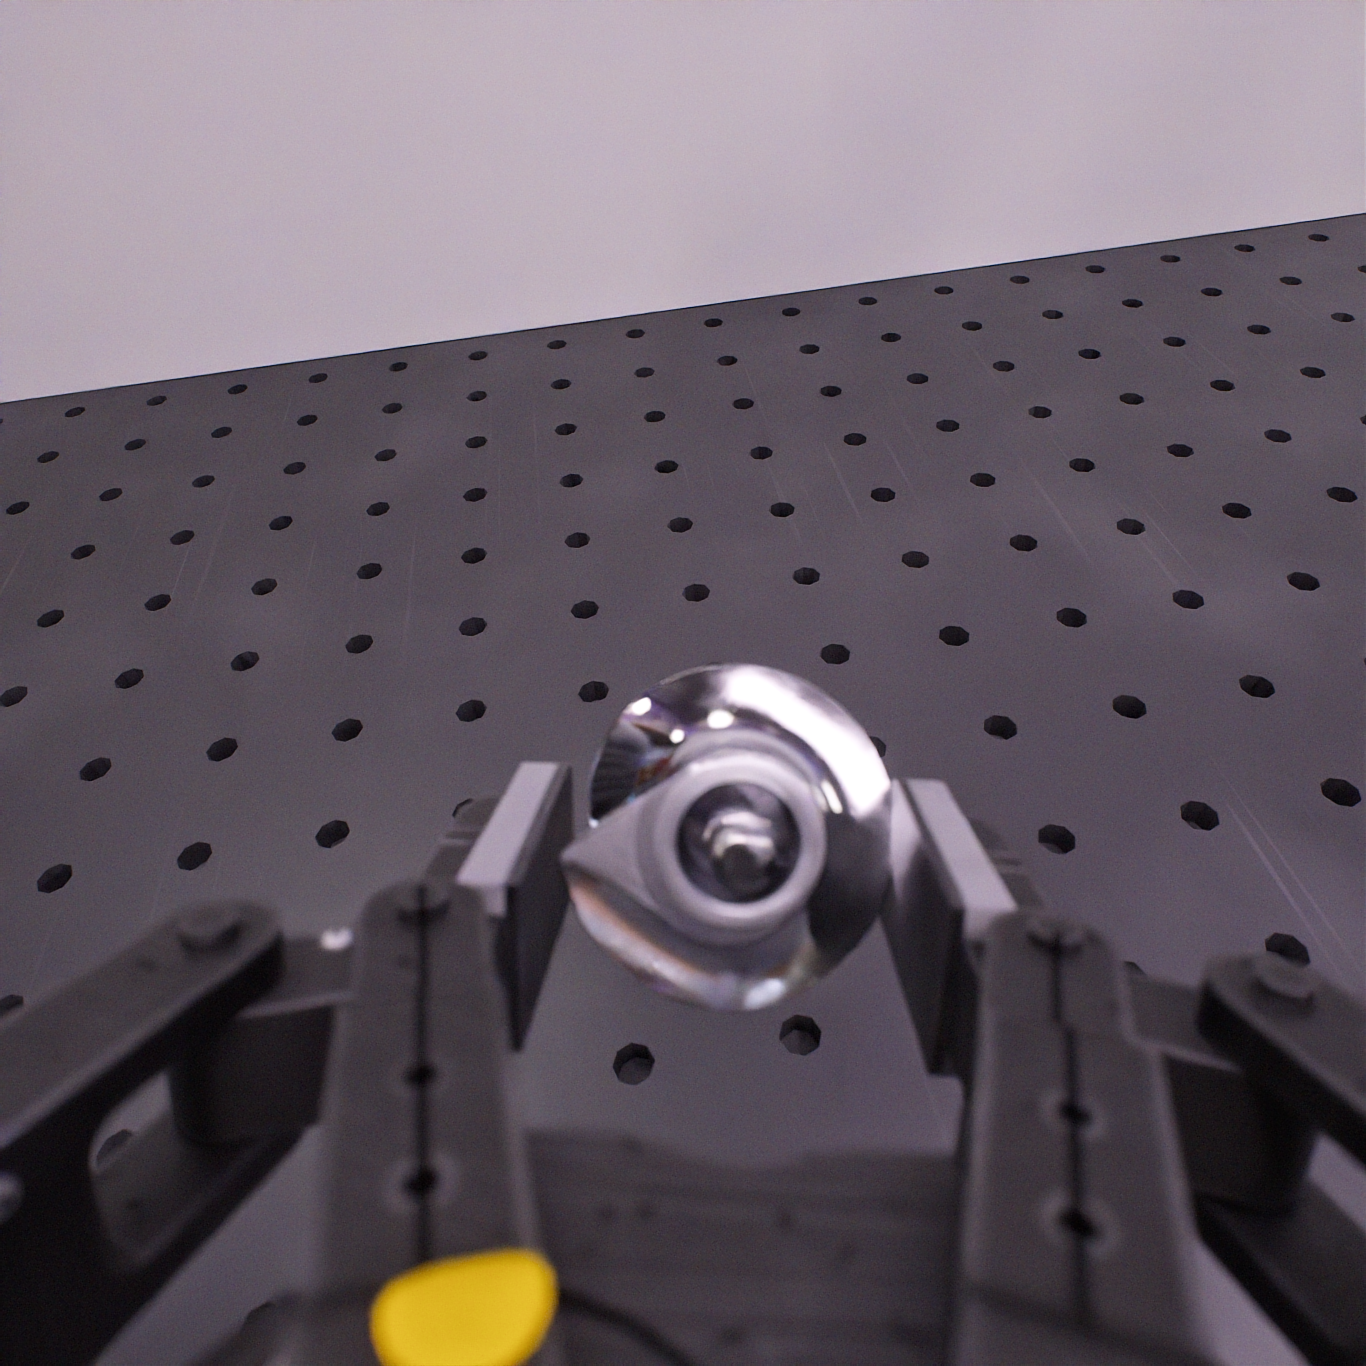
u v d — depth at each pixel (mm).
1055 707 354
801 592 410
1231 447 458
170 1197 80
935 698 362
